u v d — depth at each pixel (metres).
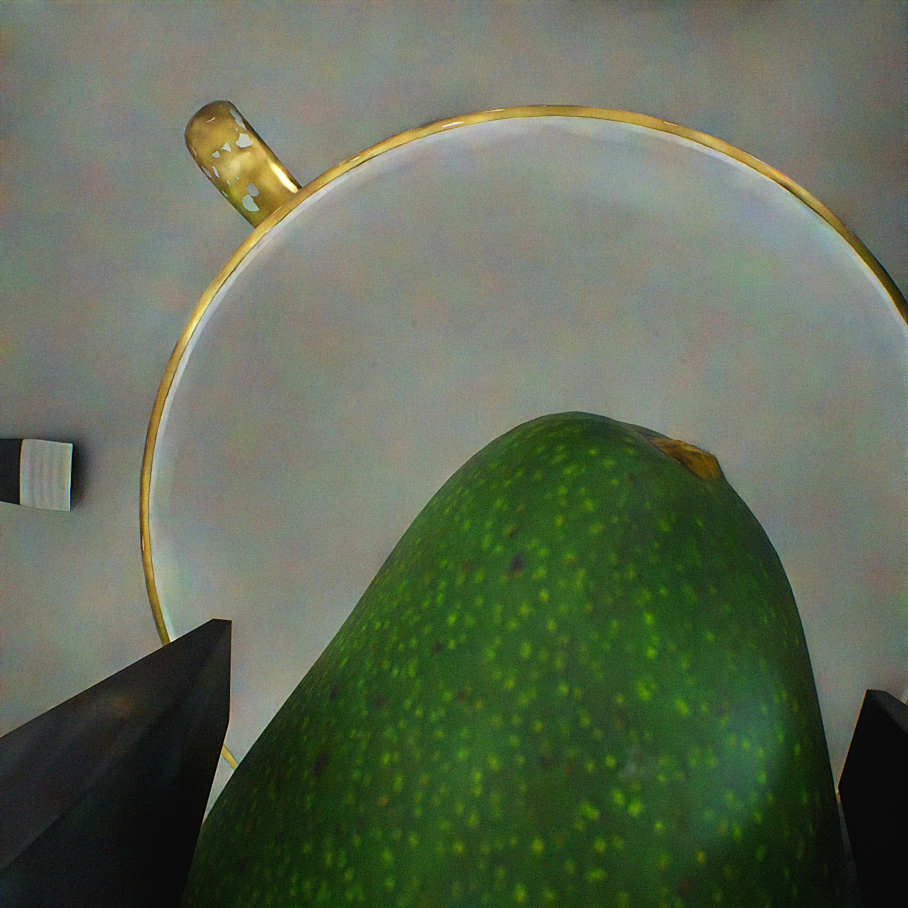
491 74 0.175
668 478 0.079
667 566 0.074
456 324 0.169
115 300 0.182
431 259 0.157
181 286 0.181
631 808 0.068
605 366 0.172
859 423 0.142
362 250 0.147
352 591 0.169
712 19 0.172
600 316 0.168
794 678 0.078
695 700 0.071
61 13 0.177
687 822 0.068
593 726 0.069
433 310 0.166
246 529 0.153
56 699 0.189
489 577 0.074
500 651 0.072
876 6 0.171
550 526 0.075
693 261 0.151
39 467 0.180
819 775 0.078
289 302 0.145
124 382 0.183
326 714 0.078
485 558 0.075
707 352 0.162
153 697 0.070
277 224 0.123
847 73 0.172
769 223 0.131
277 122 0.177
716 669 0.073
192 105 0.178
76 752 0.062
